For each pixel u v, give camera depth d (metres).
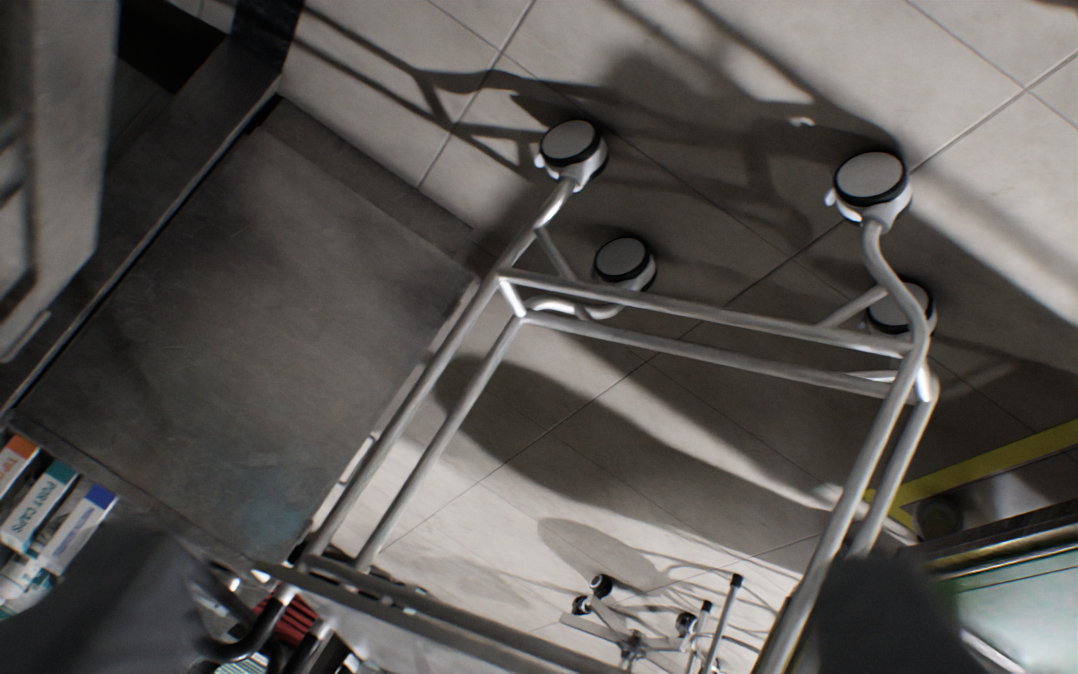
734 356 2.072
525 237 2.203
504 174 2.477
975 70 1.728
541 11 2.055
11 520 2.222
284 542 2.344
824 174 2.036
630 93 2.108
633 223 2.398
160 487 2.303
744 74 1.946
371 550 2.085
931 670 0.124
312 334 2.481
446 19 2.187
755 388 2.656
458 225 2.685
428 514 4.332
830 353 2.424
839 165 2.003
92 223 0.995
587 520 3.683
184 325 2.406
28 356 2.248
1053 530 2.170
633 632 4.046
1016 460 2.406
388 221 2.605
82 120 0.805
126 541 0.143
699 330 2.583
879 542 2.930
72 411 2.294
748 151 2.081
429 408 3.590
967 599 2.464
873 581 0.145
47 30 0.657
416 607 1.845
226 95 2.517
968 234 1.986
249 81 2.542
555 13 2.042
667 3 1.906
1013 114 1.756
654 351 2.736
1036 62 1.670
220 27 2.551
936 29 1.705
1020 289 2.028
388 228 2.600
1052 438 2.297
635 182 2.294
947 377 2.305
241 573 2.303
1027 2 1.605
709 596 3.694
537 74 2.186
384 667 2.053
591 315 2.347
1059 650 2.448
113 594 0.131
